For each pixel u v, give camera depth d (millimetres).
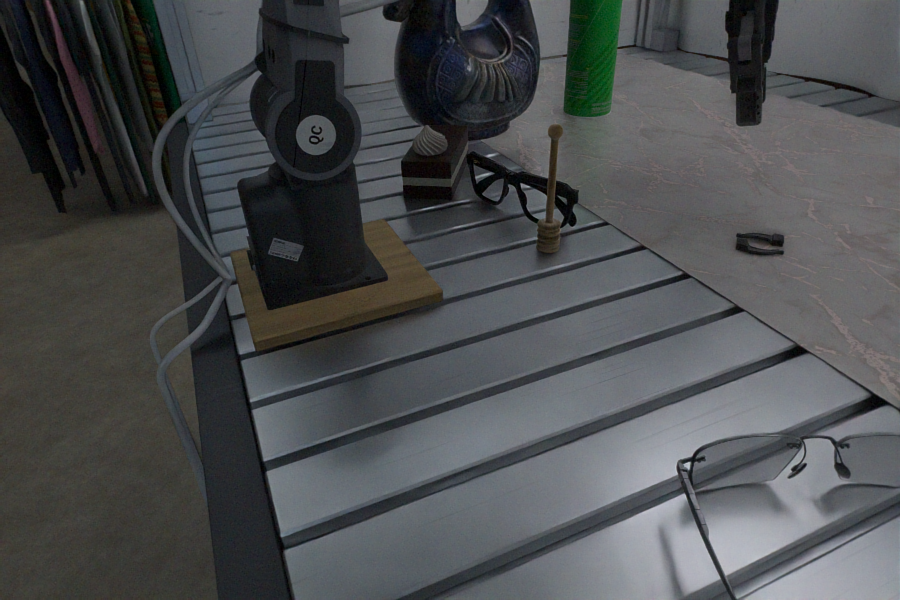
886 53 840
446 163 601
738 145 715
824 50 932
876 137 716
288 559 283
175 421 445
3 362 1745
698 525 262
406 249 512
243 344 427
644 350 401
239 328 444
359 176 689
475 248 532
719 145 718
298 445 343
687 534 284
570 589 264
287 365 405
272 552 290
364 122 868
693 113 827
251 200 415
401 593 267
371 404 369
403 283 465
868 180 613
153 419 1516
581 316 437
